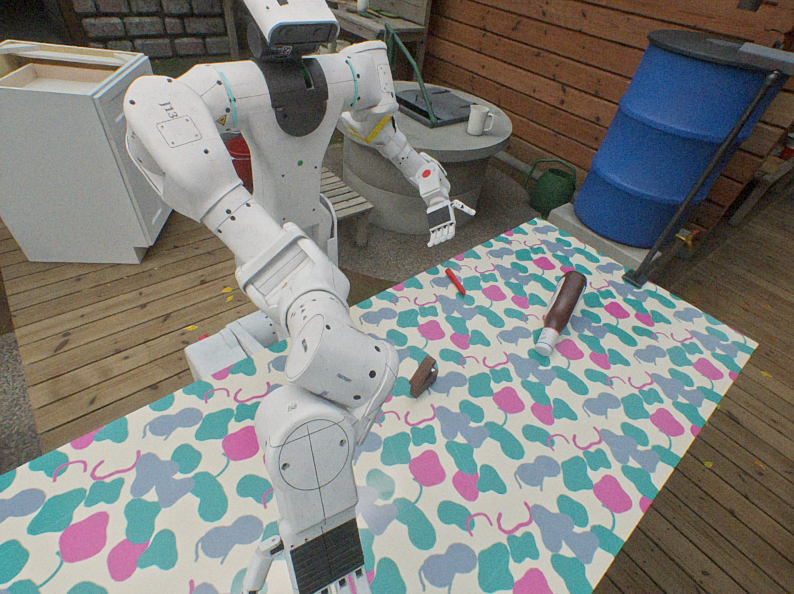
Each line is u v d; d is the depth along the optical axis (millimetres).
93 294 2050
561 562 681
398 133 1224
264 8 593
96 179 1899
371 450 784
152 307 2029
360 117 879
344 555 436
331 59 749
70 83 2082
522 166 3630
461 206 1206
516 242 1361
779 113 2264
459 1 3523
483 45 3497
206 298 2112
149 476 707
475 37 3528
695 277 2747
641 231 2140
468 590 638
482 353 992
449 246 2686
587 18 2815
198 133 587
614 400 934
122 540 637
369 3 4100
